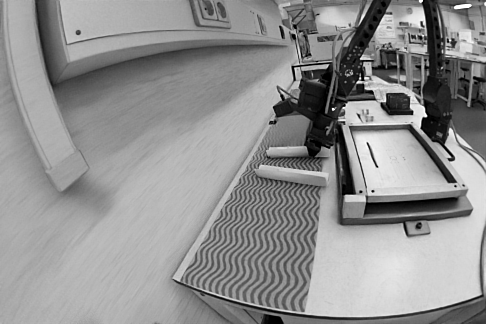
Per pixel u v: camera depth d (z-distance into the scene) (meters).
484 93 1.899
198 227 0.391
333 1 5.633
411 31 4.952
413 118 0.587
